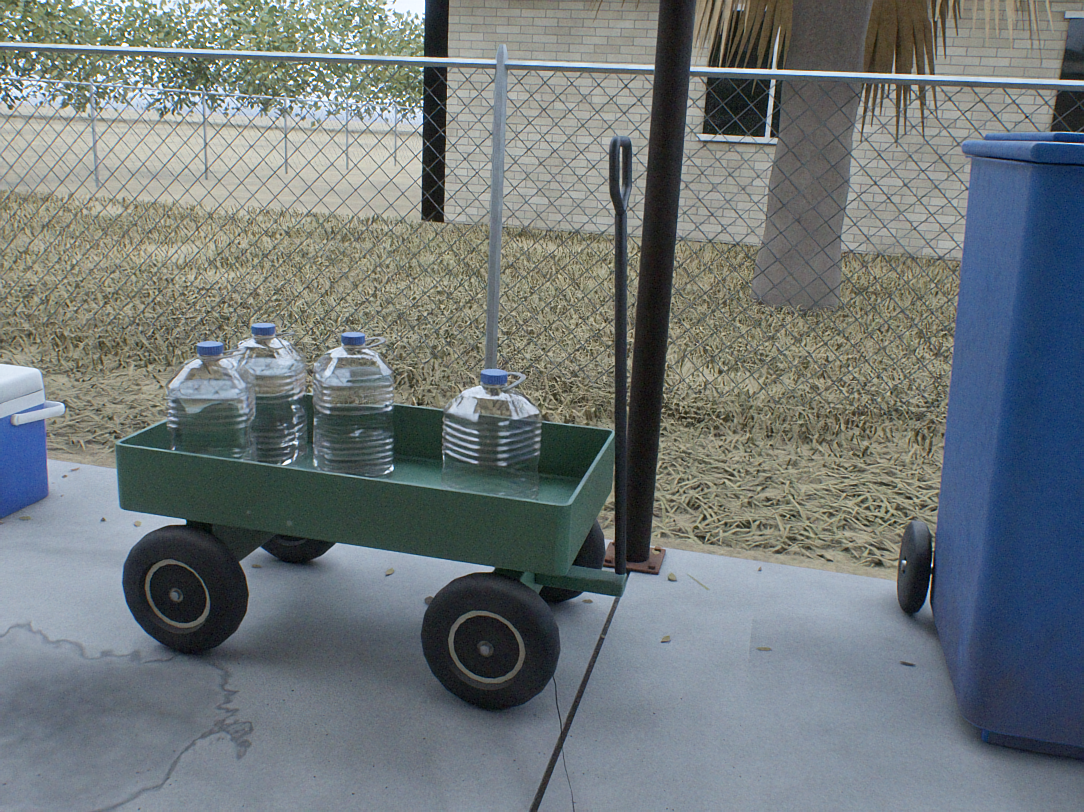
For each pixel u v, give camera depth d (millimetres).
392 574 2278
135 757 1596
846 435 3398
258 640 1966
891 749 1716
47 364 4043
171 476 1819
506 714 1761
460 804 1524
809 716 1801
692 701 1830
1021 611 1630
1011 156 1553
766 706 1826
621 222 1727
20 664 1841
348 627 2033
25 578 2172
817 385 4067
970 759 1699
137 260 6392
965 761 1693
